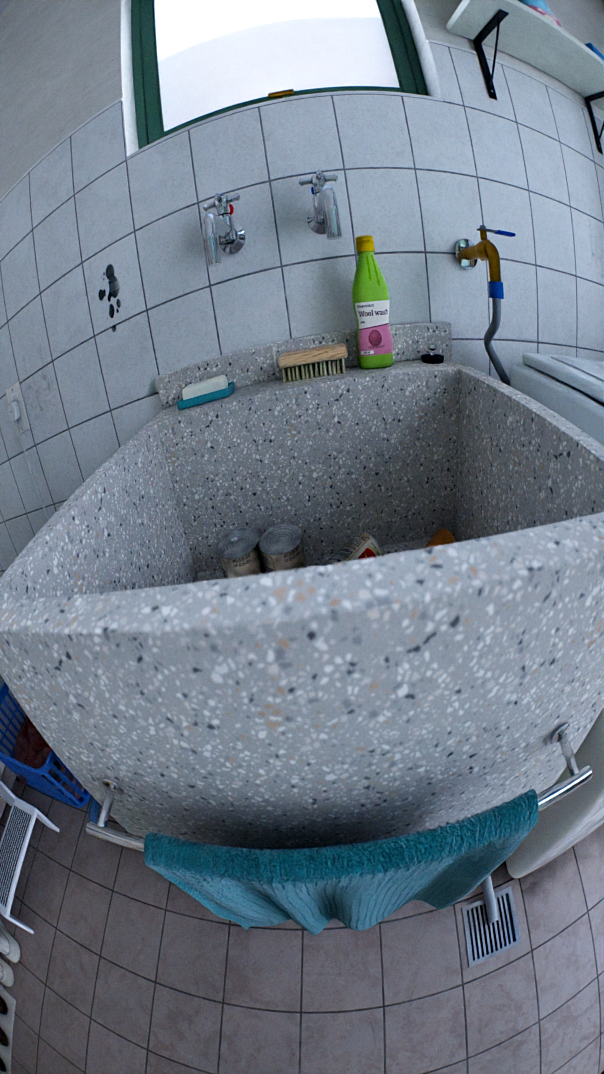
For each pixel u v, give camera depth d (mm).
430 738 196
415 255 531
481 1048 189
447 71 325
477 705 182
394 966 451
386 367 566
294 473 608
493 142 388
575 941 274
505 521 419
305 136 439
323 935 551
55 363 623
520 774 241
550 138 335
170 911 609
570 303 511
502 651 161
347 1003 401
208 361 615
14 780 868
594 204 375
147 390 661
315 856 192
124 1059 216
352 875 181
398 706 179
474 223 483
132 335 609
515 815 170
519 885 486
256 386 613
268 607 160
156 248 534
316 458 595
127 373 644
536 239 467
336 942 531
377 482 609
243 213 512
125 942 514
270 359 613
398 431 567
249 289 577
